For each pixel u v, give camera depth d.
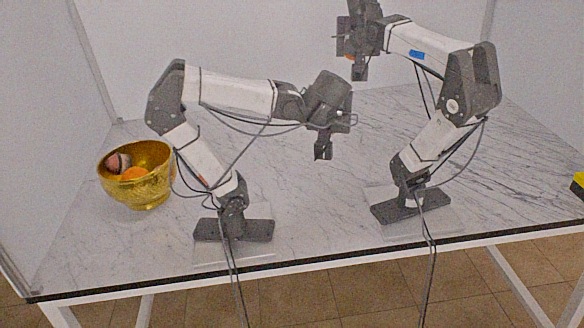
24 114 1.007
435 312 1.682
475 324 1.622
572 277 1.760
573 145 1.179
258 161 1.273
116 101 1.547
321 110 0.833
